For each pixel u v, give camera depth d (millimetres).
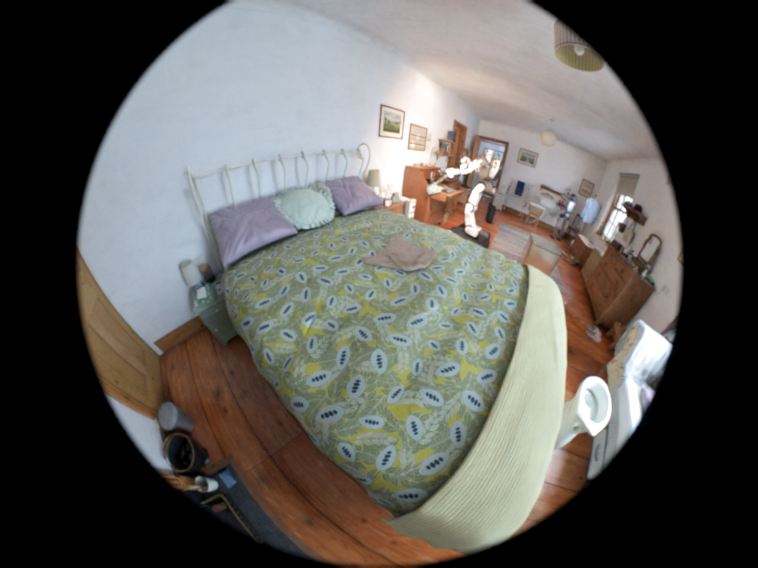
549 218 4157
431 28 847
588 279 2020
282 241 1138
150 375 622
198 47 336
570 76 696
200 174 858
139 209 576
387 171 2377
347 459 346
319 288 799
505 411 387
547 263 1726
